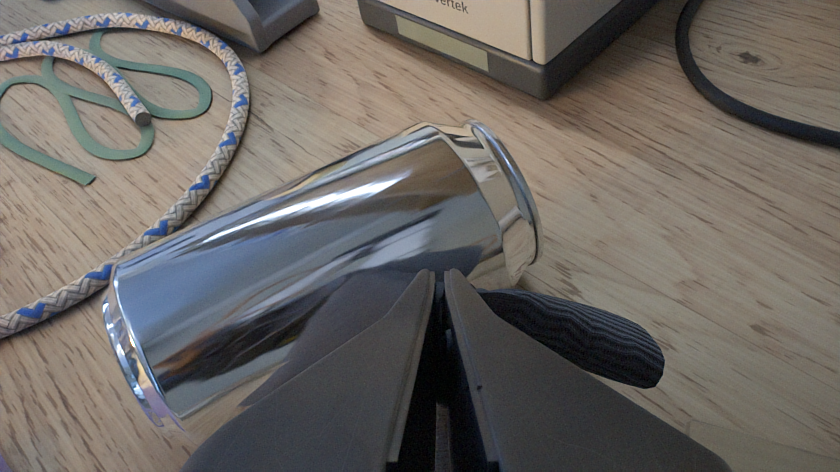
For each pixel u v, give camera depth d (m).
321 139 0.323
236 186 0.311
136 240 0.287
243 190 0.308
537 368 0.085
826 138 0.268
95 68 0.380
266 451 0.067
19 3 0.463
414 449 0.083
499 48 0.311
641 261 0.250
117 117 0.360
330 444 0.068
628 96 0.308
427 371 0.104
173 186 0.318
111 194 0.321
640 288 0.243
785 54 0.310
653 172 0.277
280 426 0.072
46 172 0.339
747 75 0.305
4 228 0.317
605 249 0.256
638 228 0.260
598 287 0.246
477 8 0.304
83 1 0.450
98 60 0.381
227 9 0.364
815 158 0.268
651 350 0.159
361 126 0.324
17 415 0.250
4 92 0.393
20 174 0.342
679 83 0.309
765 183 0.264
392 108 0.329
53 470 0.233
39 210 0.322
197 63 0.381
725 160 0.275
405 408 0.076
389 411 0.075
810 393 0.209
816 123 0.280
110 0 0.445
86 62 0.386
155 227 0.290
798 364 0.216
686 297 0.238
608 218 0.265
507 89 0.325
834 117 0.281
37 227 0.314
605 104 0.307
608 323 0.156
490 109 0.317
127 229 0.304
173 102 0.361
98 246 0.300
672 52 0.323
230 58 0.364
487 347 0.092
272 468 0.064
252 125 0.338
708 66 0.313
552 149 0.294
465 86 0.331
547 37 0.288
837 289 0.231
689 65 0.307
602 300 0.242
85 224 0.310
